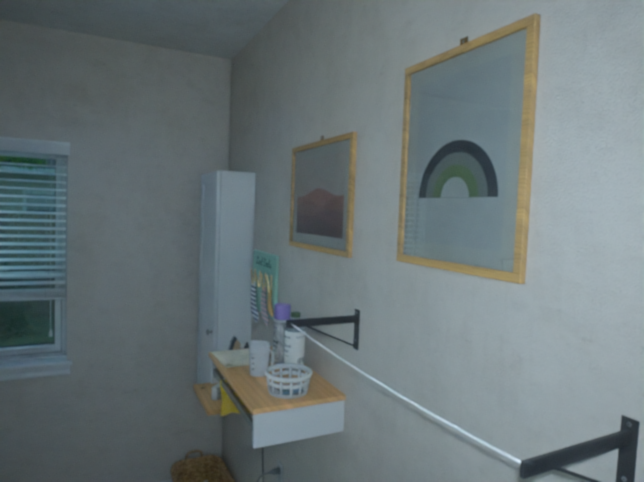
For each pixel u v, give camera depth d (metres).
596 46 0.787
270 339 2.233
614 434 0.710
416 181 1.219
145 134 2.728
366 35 1.466
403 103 1.287
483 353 1.014
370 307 1.431
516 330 0.935
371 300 1.426
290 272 2.014
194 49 2.756
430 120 1.170
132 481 2.825
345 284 1.574
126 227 2.717
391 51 1.341
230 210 2.417
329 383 1.660
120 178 2.685
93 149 2.613
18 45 2.421
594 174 0.790
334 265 1.647
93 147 2.612
